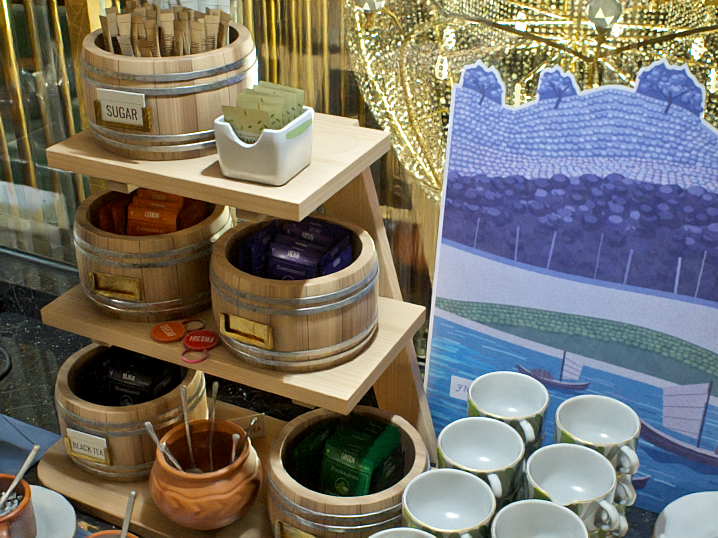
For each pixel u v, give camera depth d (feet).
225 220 3.934
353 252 3.817
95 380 4.247
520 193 3.897
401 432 3.886
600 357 3.954
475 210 4.001
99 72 3.365
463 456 3.446
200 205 3.971
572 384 4.042
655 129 3.598
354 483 3.751
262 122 3.182
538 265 3.953
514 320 4.071
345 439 3.831
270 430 4.427
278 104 3.206
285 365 3.548
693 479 3.935
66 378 4.161
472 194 3.986
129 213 4.003
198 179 3.321
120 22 3.461
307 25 10.449
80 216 3.885
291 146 3.241
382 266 3.988
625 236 3.764
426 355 4.708
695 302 3.722
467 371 4.238
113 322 3.874
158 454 3.771
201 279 3.857
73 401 4.019
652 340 3.839
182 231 3.769
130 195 4.071
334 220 3.851
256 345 3.497
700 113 3.513
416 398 4.206
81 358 4.314
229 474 3.722
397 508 3.553
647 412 3.936
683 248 3.681
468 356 4.214
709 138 3.525
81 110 4.763
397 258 14.525
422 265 14.576
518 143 3.840
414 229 14.470
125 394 4.238
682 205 3.636
